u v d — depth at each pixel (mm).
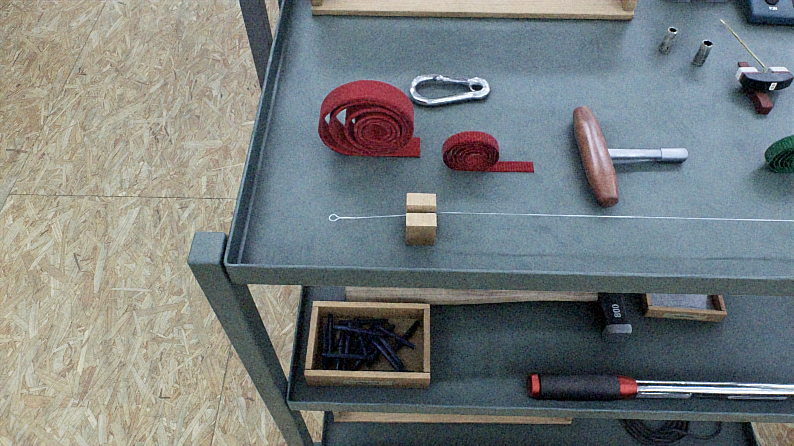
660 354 767
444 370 755
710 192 524
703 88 600
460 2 668
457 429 1057
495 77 609
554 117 577
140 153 1696
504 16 663
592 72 614
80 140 1724
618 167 541
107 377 1319
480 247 492
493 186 528
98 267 1481
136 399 1291
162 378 1318
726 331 785
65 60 1923
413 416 1063
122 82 1864
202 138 1729
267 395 686
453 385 743
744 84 585
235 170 1660
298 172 537
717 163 544
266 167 541
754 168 540
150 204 1592
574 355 766
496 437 1049
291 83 604
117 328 1387
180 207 1586
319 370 718
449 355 766
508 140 560
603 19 663
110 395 1296
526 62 623
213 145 1713
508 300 792
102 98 1823
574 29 654
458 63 622
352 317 791
